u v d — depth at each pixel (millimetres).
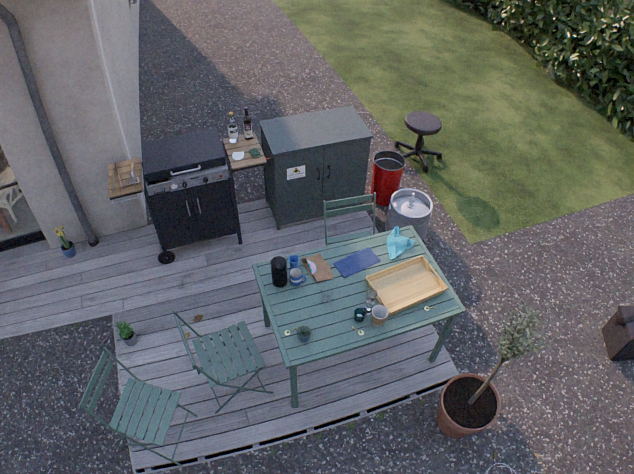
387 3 8882
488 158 5111
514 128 5604
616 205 4636
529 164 5072
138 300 3667
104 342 3374
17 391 2981
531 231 4309
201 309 3632
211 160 3396
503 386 3177
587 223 4411
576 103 6276
